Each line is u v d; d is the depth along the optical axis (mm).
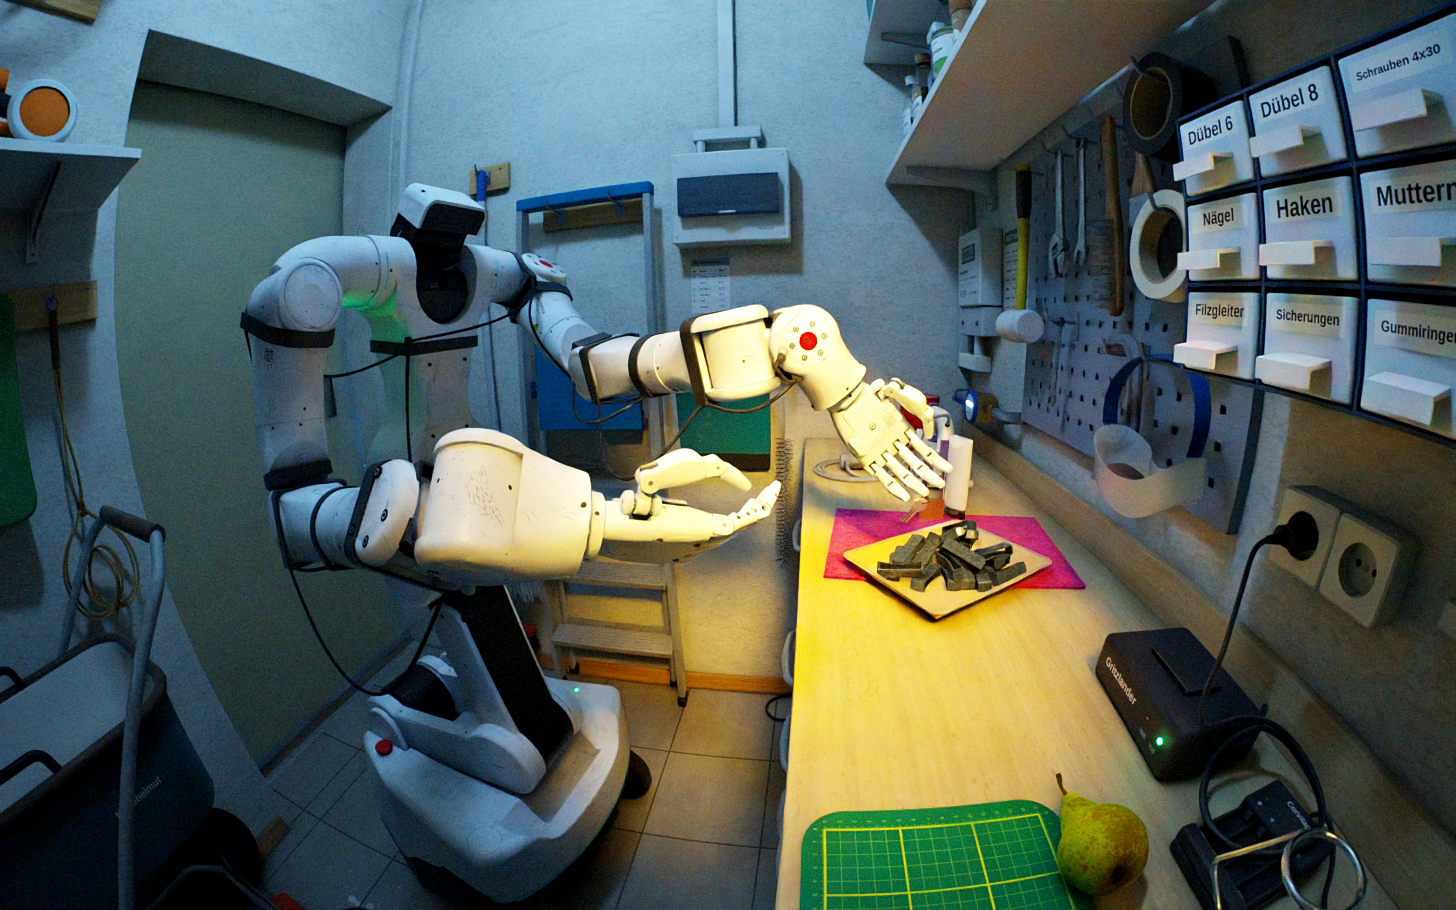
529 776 756
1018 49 457
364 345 1473
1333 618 217
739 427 1334
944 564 590
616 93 1187
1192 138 235
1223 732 234
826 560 662
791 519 1449
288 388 438
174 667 625
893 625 514
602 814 870
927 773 318
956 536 625
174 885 350
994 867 229
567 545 328
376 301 551
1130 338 486
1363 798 122
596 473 1489
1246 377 227
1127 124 381
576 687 1103
